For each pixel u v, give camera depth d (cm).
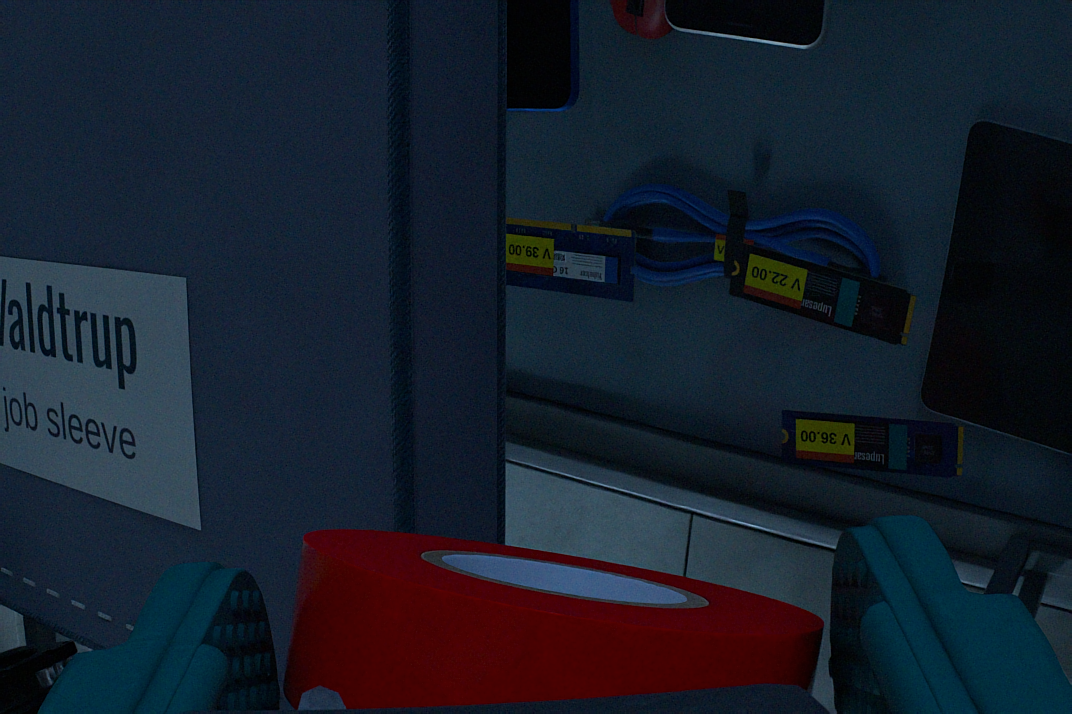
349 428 21.6
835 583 14.3
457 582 13.5
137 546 25.7
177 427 24.1
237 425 23.2
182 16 22.0
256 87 21.3
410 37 19.7
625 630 12.3
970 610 11.3
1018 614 11.1
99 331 25.0
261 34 21.0
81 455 26.2
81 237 24.8
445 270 21.4
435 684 12.6
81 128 24.2
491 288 22.8
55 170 24.9
